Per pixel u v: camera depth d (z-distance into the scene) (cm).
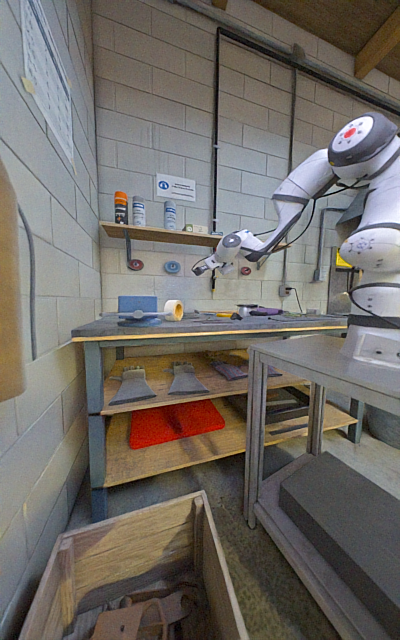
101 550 41.8
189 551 48.6
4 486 34.1
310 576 41.8
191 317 86.4
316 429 72.6
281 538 48.5
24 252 40.6
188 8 106.7
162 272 115.6
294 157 135.7
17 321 29.9
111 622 35.5
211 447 74.6
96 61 96.4
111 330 52.9
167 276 117.1
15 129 38.3
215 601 38.5
